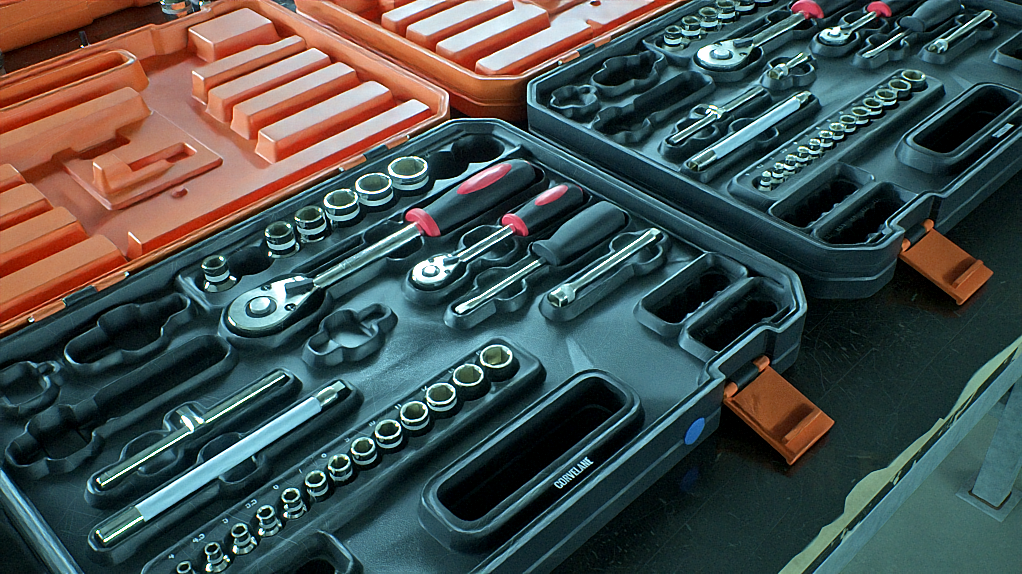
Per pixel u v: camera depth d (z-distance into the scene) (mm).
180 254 681
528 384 588
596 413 599
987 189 765
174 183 790
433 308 650
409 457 543
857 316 680
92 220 756
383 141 787
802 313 617
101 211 765
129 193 776
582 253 686
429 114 837
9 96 874
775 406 597
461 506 547
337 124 834
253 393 581
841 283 682
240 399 577
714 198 717
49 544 502
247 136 840
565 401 576
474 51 917
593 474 525
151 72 938
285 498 519
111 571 502
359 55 906
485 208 724
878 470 578
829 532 546
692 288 665
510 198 731
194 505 527
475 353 606
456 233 704
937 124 793
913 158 758
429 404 568
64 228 713
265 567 493
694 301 671
